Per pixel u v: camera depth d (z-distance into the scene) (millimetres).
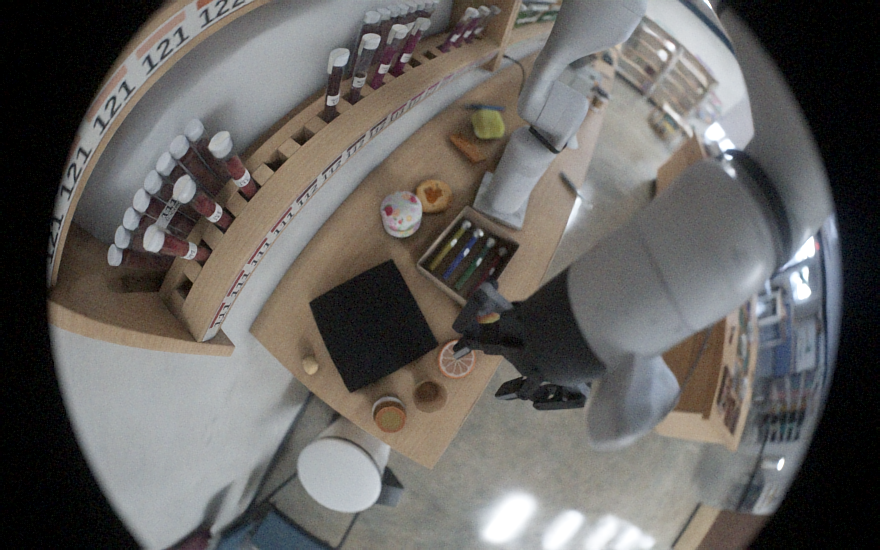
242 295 383
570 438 1312
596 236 1721
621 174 2005
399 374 472
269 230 211
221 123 161
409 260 533
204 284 171
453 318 514
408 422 449
